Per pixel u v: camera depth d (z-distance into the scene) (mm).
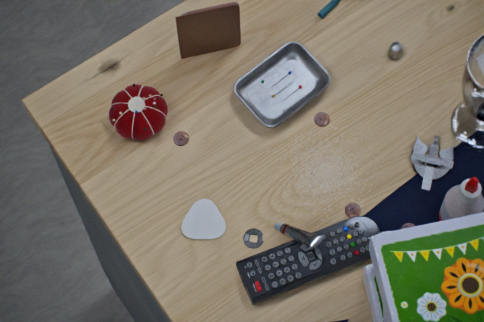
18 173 2482
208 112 1543
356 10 1594
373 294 1372
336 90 1552
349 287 1456
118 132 1509
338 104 1545
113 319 2366
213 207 1491
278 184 1506
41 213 2449
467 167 1510
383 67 1563
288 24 1588
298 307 1448
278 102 1542
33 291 2389
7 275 2402
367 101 1546
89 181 1510
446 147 1521
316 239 1444
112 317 2368
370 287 1375
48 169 2484
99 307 2376
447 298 1248
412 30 1582
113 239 1653
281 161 1517
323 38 1580
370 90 1551
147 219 1491
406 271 1259
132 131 1499
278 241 1478
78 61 2574
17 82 2557
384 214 1488
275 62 1559
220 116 1541
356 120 1536
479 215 1280
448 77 1557
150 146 1526
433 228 1276
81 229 2435
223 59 1570
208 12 1474
